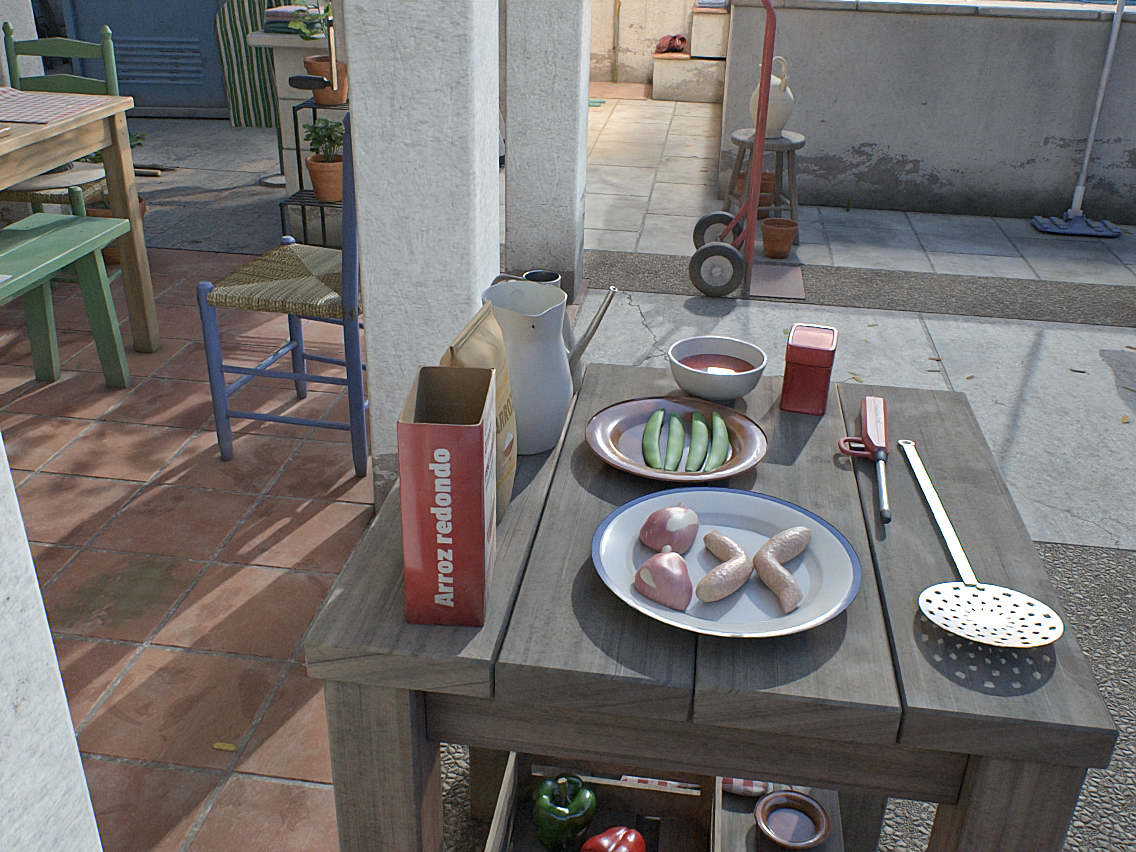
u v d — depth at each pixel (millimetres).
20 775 748
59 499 2507
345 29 1942
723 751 913
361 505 2522
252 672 1981
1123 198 4802
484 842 1645
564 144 3522
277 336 3425
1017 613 922
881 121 4801
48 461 2671
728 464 1125
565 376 1144
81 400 2976
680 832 1410
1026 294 3972
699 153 5931
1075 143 4728
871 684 845
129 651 2025
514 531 1030
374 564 974
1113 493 2661
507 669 856
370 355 2227
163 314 3569
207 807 1696
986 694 838
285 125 4075
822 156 4905
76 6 6123
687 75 7260
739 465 1118
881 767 897
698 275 3822
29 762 758
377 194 2070
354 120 2012
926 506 1092
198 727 1850
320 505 2512
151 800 1702
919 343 3513
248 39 3888
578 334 3507
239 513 2471
